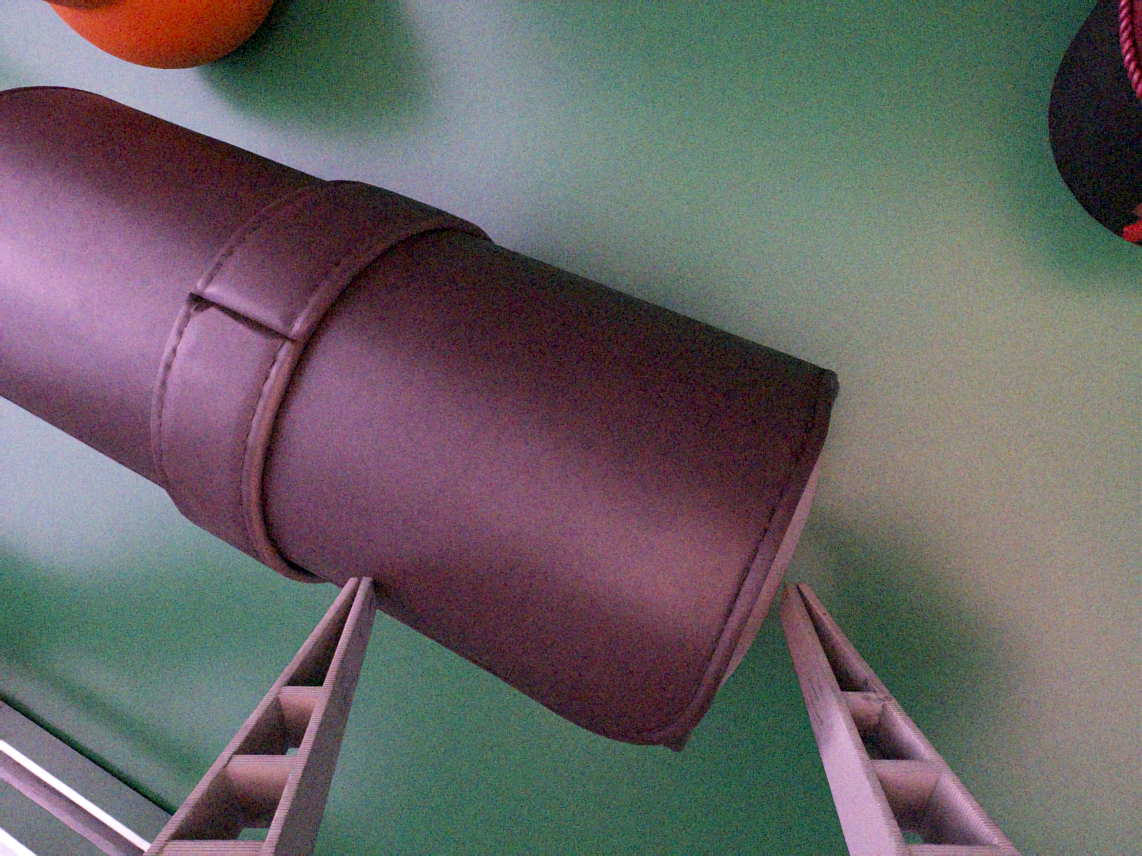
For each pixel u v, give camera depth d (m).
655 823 0.211
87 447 0.278
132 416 0.159
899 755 0.118
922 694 0.189
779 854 0.200
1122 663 0.176
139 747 0.270
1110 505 0.177
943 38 0.188
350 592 0.141
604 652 0.124
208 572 0.260
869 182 0.193
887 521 0.192
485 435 0.131
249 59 0.254
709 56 0.206
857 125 0.194
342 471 0.139
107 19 0.215
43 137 0.177
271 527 0.154
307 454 0.141
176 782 0.265
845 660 0.131
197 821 0.103
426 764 0.233
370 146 0.240
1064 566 0.180
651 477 0.123
